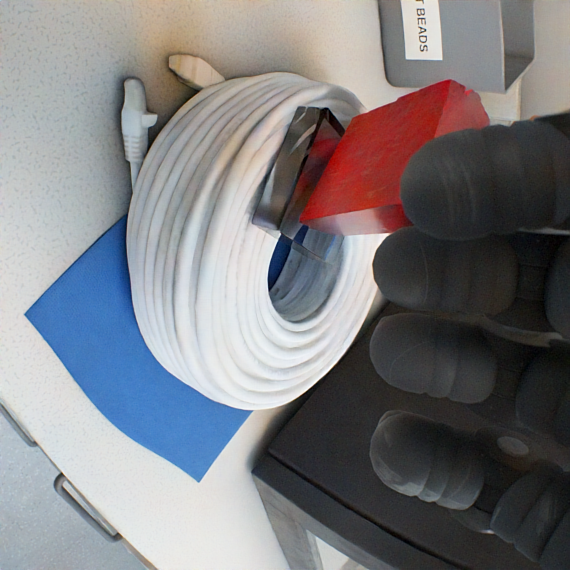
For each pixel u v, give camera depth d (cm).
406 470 7.1
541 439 28.3
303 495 28.8
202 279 15.9
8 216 15.5
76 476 20.9
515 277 5.8
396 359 7.2
